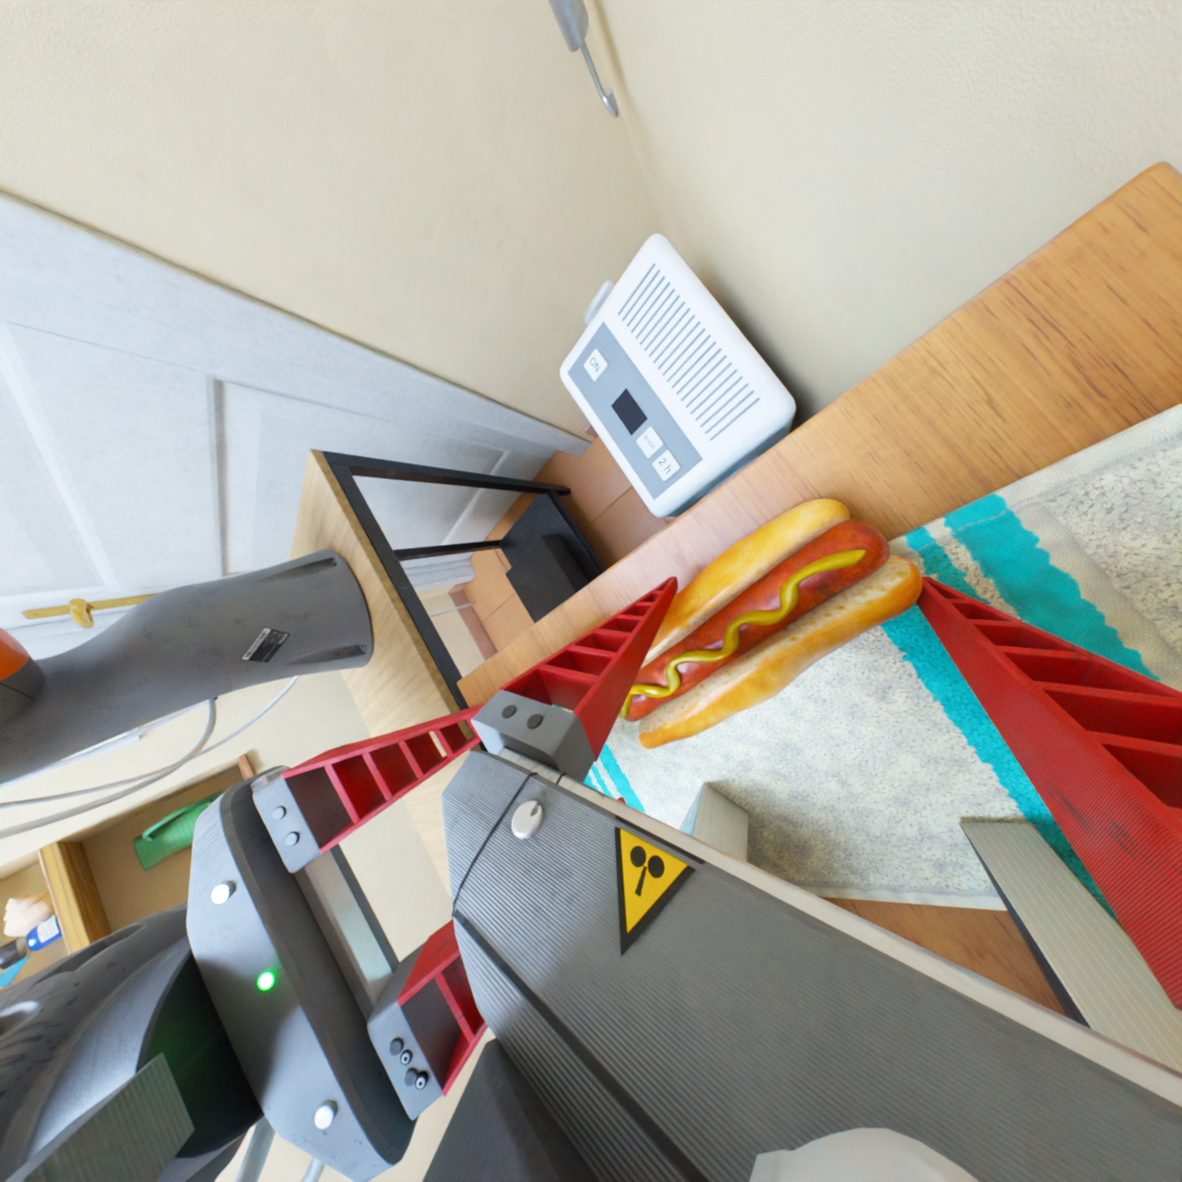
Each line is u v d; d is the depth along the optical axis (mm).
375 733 608
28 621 612
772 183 235
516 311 532
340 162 308
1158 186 83
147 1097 75
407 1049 96
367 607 496
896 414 117
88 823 652
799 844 169
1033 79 101
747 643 123
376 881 897
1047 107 102
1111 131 94
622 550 1075
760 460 144
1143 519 92
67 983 94
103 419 427
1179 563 91
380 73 280
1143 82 85
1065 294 93
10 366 352
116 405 422
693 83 241
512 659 277
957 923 141
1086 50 89
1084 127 98
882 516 126
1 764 291
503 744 81
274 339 387
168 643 353
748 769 176
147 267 293
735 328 358
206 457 535
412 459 793
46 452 428
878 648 133
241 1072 90
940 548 116
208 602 385
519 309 532
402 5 259
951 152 131
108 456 463
